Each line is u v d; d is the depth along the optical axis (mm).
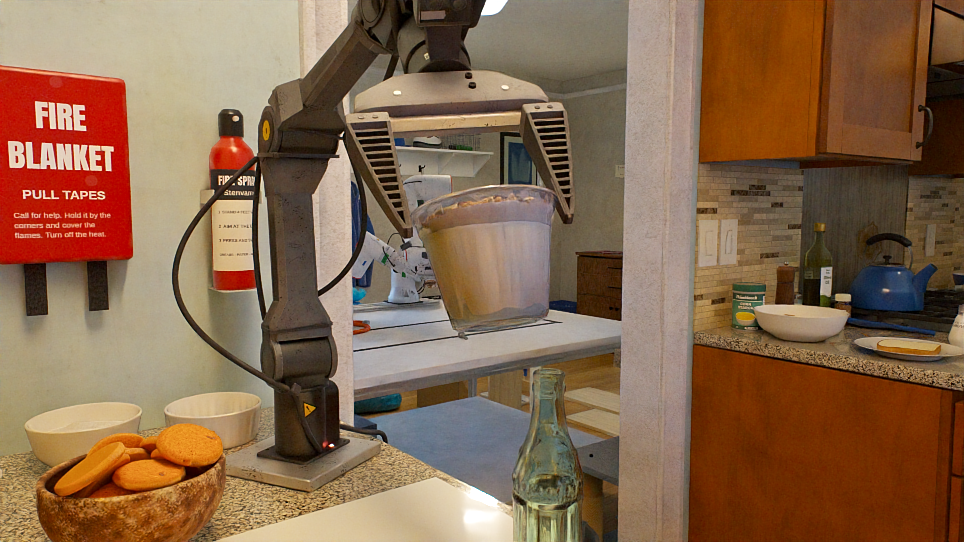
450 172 6005
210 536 720
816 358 1646
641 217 1844
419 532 725
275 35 1144
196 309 1098
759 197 2044
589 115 6530
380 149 485
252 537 715
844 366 1598
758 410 1768
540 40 5127
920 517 1496
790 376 1698
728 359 1825
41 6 949
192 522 656
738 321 1912
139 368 1054
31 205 923
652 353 1840
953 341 1641
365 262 2823
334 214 1215
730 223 1953
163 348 1072
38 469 905
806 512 1687
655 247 1814
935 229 2824
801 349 1674
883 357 1585
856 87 1691
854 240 2433
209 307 1110
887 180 2554
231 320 1132
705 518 1907
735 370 1811
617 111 6269
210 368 1118
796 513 1706
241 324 1143
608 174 6388
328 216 1206
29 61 945
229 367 1136
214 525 744
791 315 1832
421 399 4376
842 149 1656
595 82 6453
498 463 2813
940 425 1457
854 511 1600
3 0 924
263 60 1134
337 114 832
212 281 1110
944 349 1601
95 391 1020
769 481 1756
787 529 1727
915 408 1491
